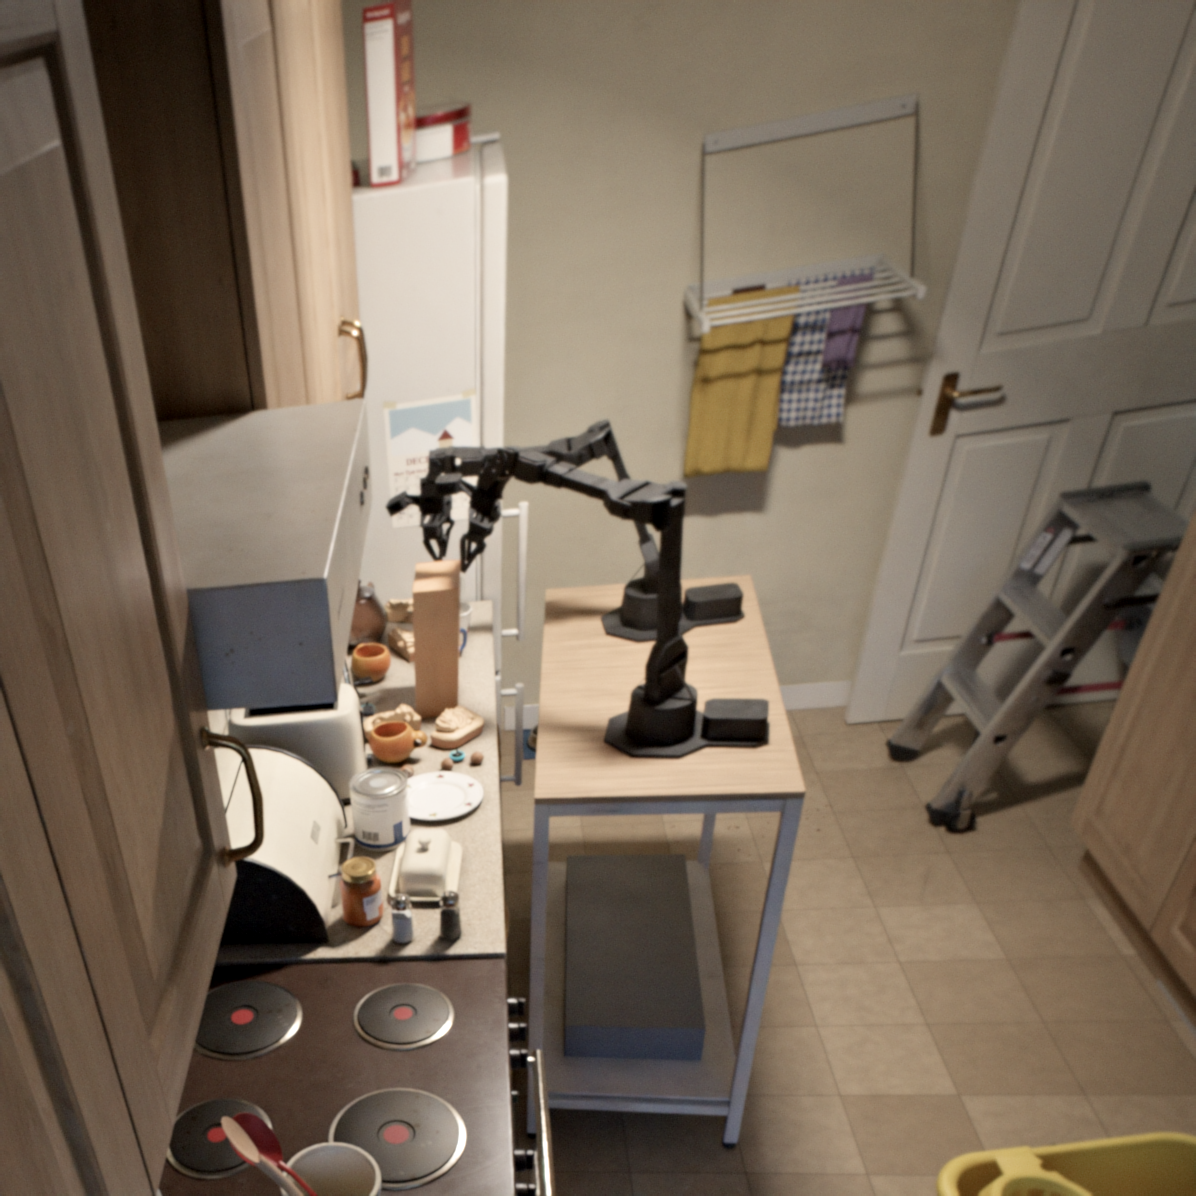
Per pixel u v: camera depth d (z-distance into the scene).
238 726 2.273
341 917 2.075
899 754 3.840
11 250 0.652
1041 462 3.513
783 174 3.259
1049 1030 2.901
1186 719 2.746
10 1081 0.623
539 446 2.524
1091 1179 2.149
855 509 3.768
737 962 3.232
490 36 3.145
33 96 0.707
